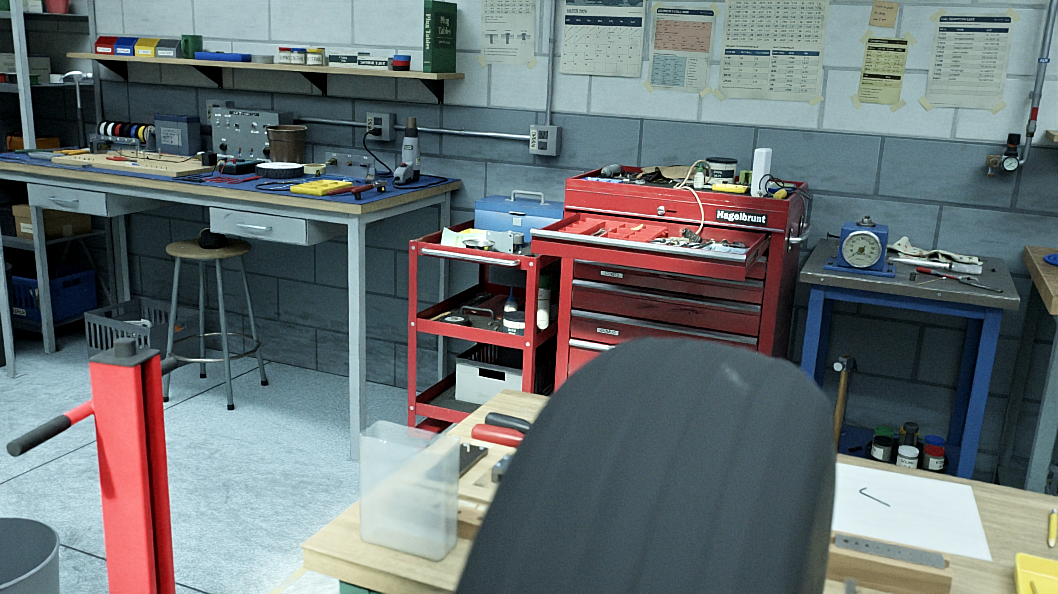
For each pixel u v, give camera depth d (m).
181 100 3.989
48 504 2.805
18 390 3.671
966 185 2.840
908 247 2.863
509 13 3.303
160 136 3.888
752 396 0.452
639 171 3.196
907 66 2.830
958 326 2.940
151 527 1.261
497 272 3.560
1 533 1.959
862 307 3.045
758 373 0.480
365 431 3.177
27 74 3.795
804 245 3.077
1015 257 2.831
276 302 4.031
